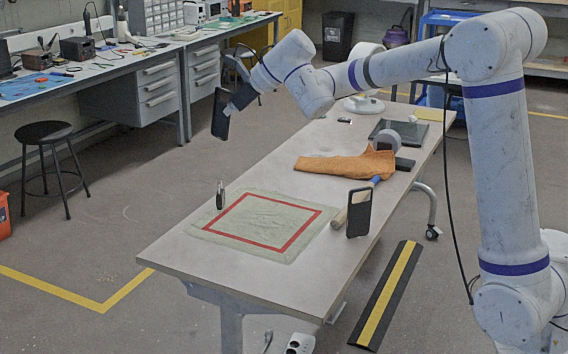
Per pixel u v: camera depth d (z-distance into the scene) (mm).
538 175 3885
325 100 1615
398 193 2032
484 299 1333
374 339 2368
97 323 2466
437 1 5794
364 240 1742
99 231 3165
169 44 3933
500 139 1223
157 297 2634
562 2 5241
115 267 2850
